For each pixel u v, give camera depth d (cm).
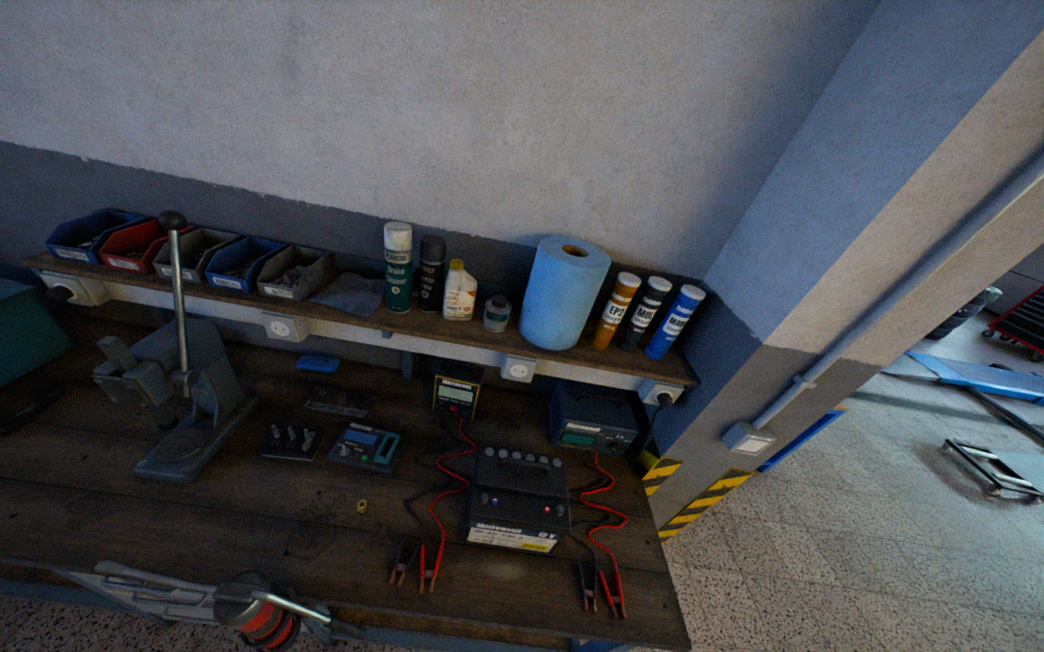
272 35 68.1
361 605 69.4
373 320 83.2
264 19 66.6
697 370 89.8
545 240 81.3
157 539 72.0
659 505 116.2
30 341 95.2
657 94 69.8
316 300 84.4
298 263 95.4
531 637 120.6
